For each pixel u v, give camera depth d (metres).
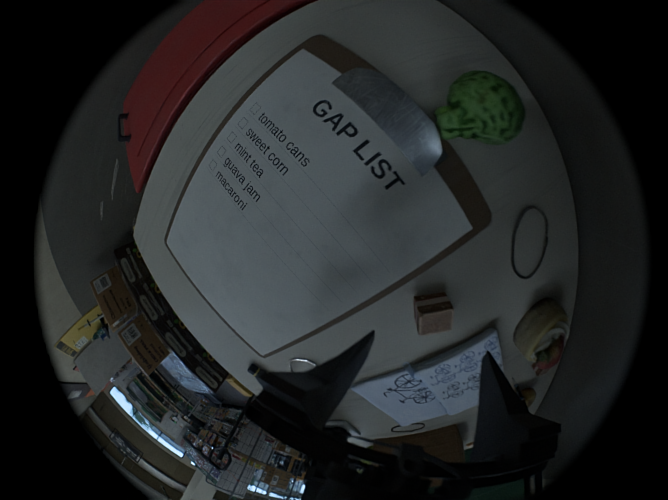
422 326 0.140
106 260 0.578
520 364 0.175
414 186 0.124
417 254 0.142
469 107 0.068
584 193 0.070
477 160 0.110
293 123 0.120
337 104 0.110
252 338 0.218
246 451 1.611
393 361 0.197
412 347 0.185
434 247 0.138
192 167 0.150
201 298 0.220
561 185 0.090
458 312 0.160
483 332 0.160
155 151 0.181
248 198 0.149
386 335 0.183
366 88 0.096
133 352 0.512
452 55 0.074
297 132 0.122
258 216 0.153
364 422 0.280
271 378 0.073
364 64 0.093
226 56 0.120
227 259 0.177
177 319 0.831
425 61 0.084
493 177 0.112
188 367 0.737
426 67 0.087
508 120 0.058
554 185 0.094
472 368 0.169
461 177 0.116
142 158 0.180
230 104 0.121
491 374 0.080
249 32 0.095
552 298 0.132
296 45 0.091
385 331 0.182
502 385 0.066
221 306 0.207
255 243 0.164
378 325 0.180
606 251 0.053
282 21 0.073
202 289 0.205
